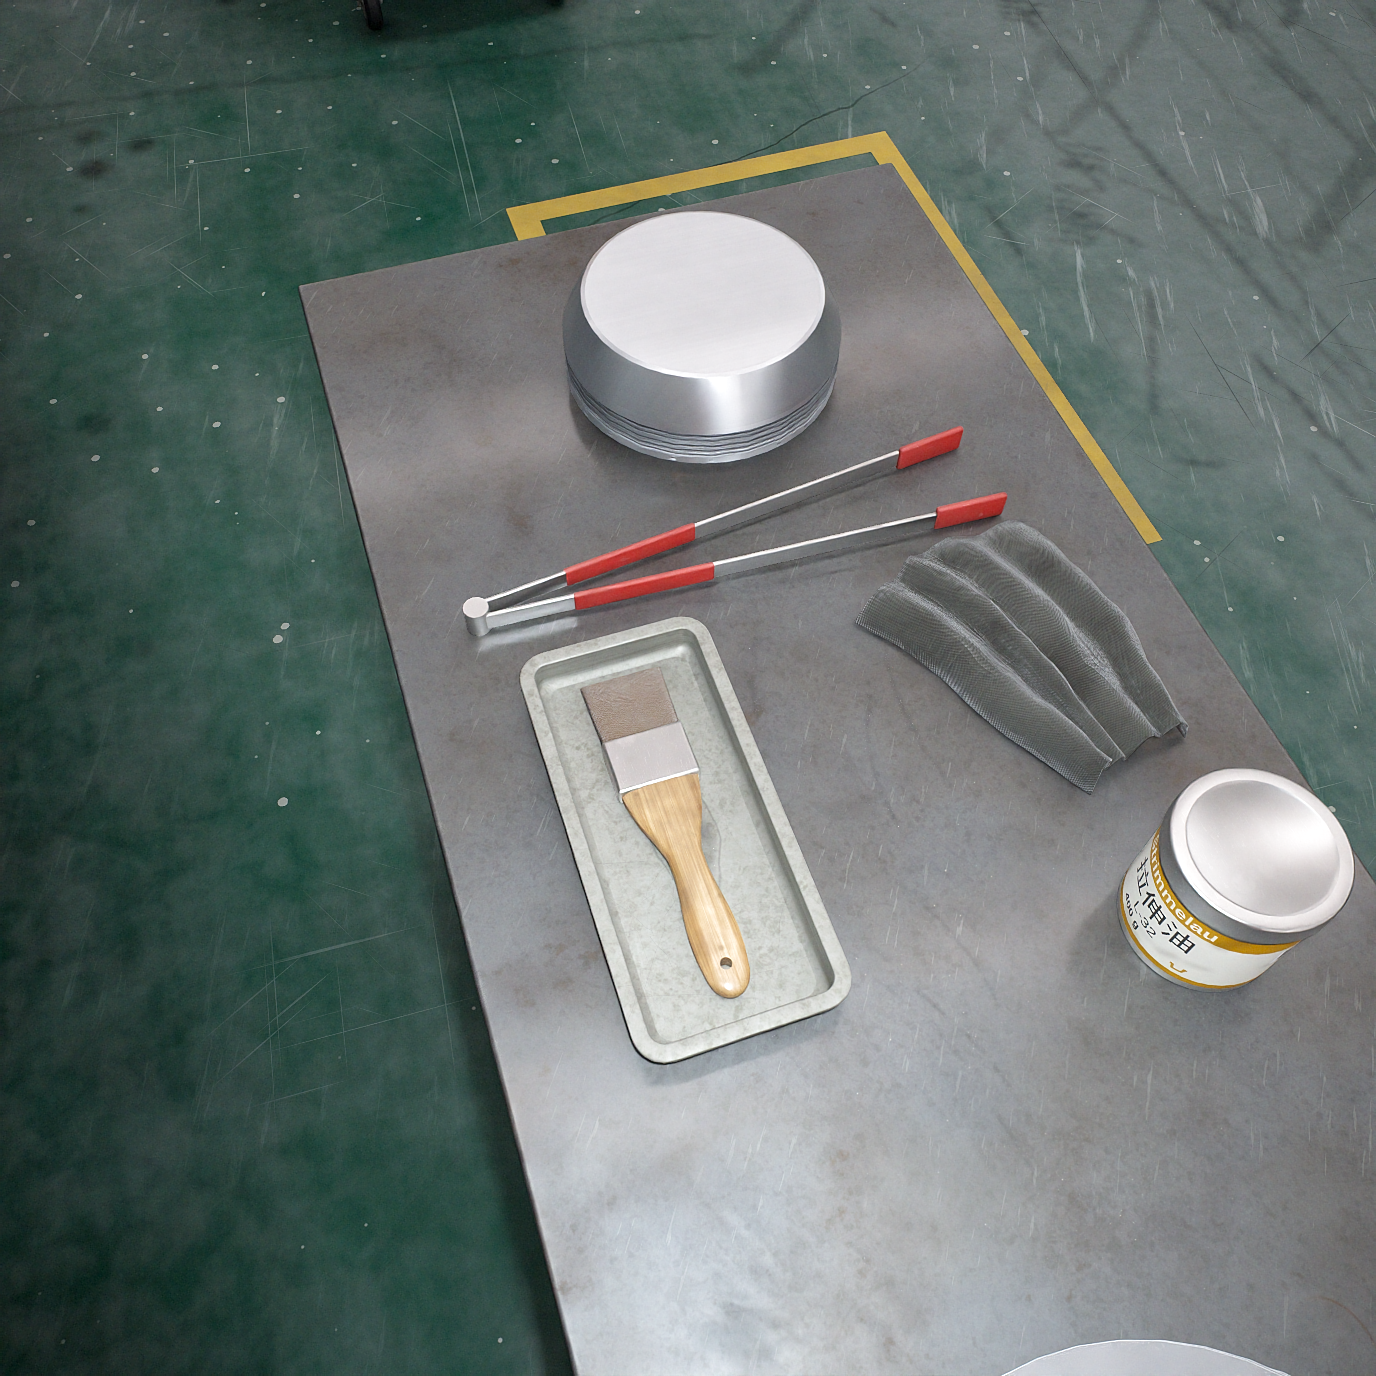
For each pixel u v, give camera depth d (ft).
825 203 3.372
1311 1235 2.021
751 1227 2.016
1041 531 2.782
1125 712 2.438
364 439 2.906
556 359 3.051
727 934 2.216
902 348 3.083
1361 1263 2.000
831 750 2.482
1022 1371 1.647
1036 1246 2.007
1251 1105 2.127
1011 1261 1.995
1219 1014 2.209
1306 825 2.066
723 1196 2.040
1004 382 3.025
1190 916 2.057
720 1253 1.996
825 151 7.719
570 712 2.507
